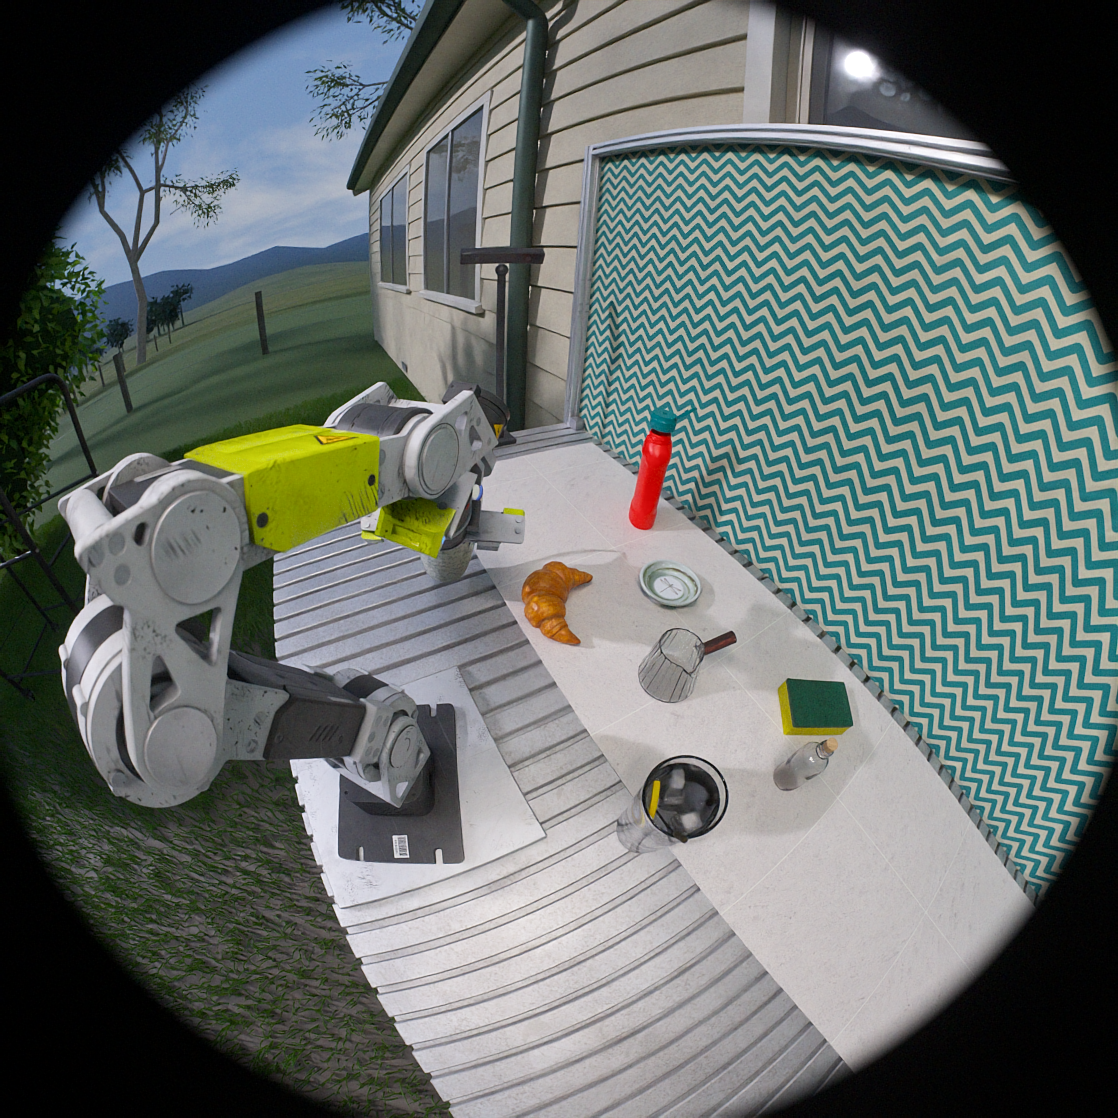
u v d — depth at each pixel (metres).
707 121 0.422
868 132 0.161
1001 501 0.251
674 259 0.575
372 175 2.988
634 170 0.531
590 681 0.485
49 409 1.348
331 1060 0.288
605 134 0.642
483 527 0.395
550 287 1.131
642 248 0.623
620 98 0.523
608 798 0.377
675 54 0.330
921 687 0.398
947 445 0.307
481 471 0.308
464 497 0.279
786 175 0.314
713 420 0.652
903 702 0.429
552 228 1.004
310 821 0.308
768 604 0.596
